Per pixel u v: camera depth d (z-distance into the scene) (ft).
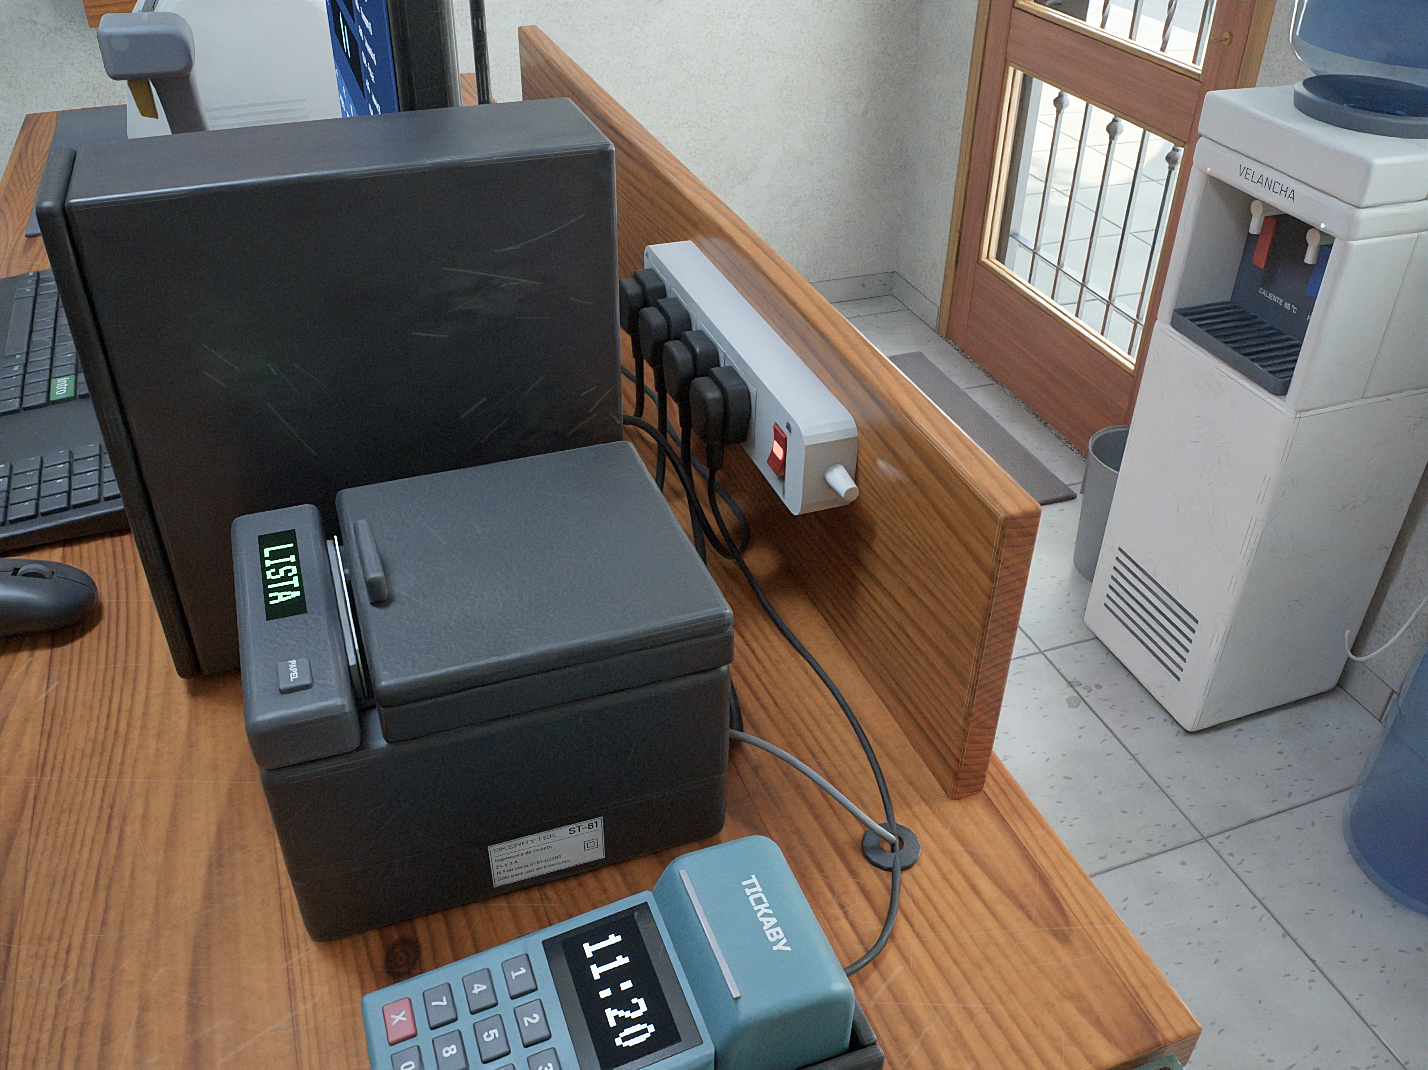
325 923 1.633
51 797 1.892
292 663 1.487
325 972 1.647
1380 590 6.400
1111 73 7.674
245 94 4.038
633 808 1.725
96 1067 1.519
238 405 1.842
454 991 1.486
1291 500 5.585
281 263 1.747
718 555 2.460
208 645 2.055
